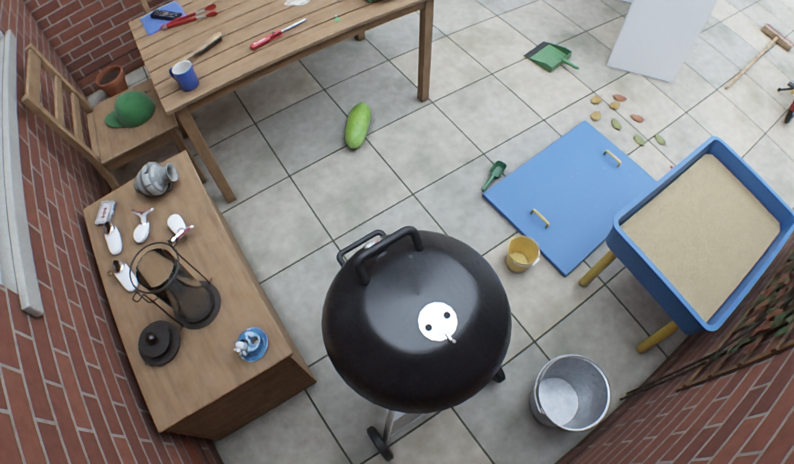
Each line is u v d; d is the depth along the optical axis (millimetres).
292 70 2676
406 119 2461
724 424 772
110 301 1401
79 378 994
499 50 2757
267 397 1563
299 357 1679
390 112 2487
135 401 1237
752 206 1639
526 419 1697
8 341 772
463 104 2517
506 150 2353
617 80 2643
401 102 2525
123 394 1187
